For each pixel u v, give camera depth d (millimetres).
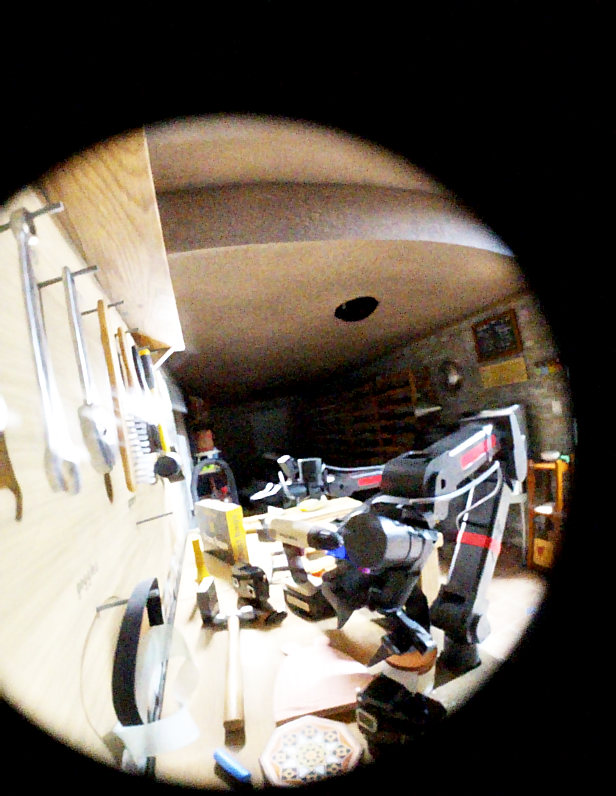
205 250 1050
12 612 163
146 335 810
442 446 386
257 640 607
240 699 437
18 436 211
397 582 339
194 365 2629
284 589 718
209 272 1196
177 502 1422
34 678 163
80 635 238
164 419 1534
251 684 487
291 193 1072
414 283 1590
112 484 414
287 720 398
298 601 679
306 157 936
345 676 444
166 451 716
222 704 452
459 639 408
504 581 1778
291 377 4223
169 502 912
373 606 369
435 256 1275
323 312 1889
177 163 893
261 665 531
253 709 432
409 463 349
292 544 684
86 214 341
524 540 1852
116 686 211
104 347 381
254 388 4704
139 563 469
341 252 1193
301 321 1989
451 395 2654
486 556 399
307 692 428
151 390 707
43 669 175
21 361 228
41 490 230
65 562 245
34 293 186
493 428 412
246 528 1298
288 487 782
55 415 188
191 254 1057
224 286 1331
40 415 249
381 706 305
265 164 958
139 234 407
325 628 603
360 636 555
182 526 1427
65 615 223
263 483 5704
